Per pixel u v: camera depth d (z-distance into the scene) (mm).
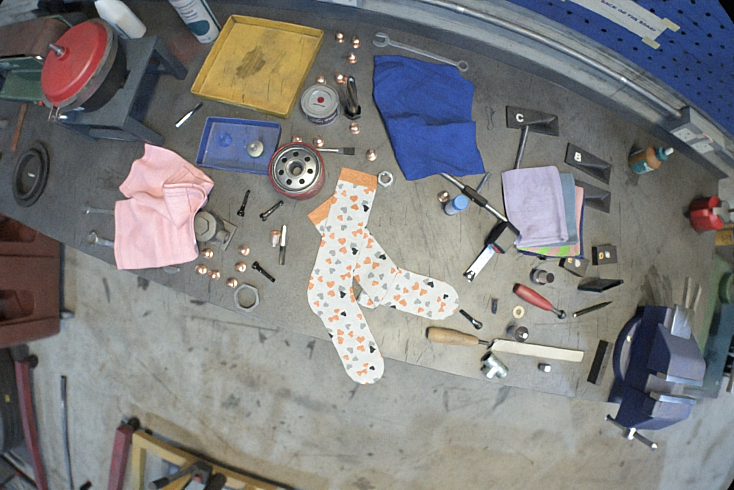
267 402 1638
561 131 761
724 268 876
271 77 767
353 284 753
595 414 1615
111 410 1642
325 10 755
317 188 710
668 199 752
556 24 570
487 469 1614
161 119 771
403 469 1620
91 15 789
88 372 1650
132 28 726
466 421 1625
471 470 1615
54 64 476
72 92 496
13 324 1128
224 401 1640
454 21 689
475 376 745
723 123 515
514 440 1618
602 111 762
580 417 1616
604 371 704
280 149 678
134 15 707
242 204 750
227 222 751
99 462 1631
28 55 560
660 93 600
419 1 623
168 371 1647
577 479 1602
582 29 523
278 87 766
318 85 720
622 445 1604
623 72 608
